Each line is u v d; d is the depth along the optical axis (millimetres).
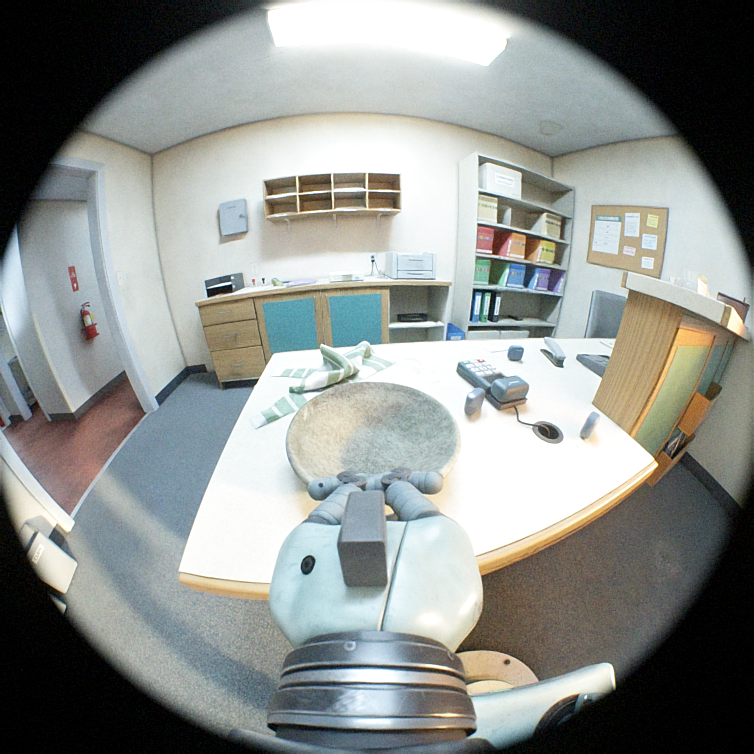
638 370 332
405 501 122
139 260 1375
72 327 1343
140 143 845
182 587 577
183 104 683
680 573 338
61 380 1209
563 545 735
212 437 1421
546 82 586
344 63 711
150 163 1126
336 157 1550
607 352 786
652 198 799
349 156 1560
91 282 1541
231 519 263
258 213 1687
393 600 55
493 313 2139
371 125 1424
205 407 1729
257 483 323
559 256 2006
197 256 1743
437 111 1272
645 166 714
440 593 62
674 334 241
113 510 772
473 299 2074
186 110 759
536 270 1990
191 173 1338
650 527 626
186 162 1265
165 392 1832
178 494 987
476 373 547
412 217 1908
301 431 354
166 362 1875
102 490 853
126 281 1262
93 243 876
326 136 1433
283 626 57
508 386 455
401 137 1509
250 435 418
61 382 1207
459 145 1571
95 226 823
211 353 1769
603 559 608
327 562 71
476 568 76
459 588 66
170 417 1584
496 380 481
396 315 2276
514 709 103
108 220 912
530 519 255
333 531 90
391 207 1833
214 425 1534
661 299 255
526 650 406
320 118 1330
